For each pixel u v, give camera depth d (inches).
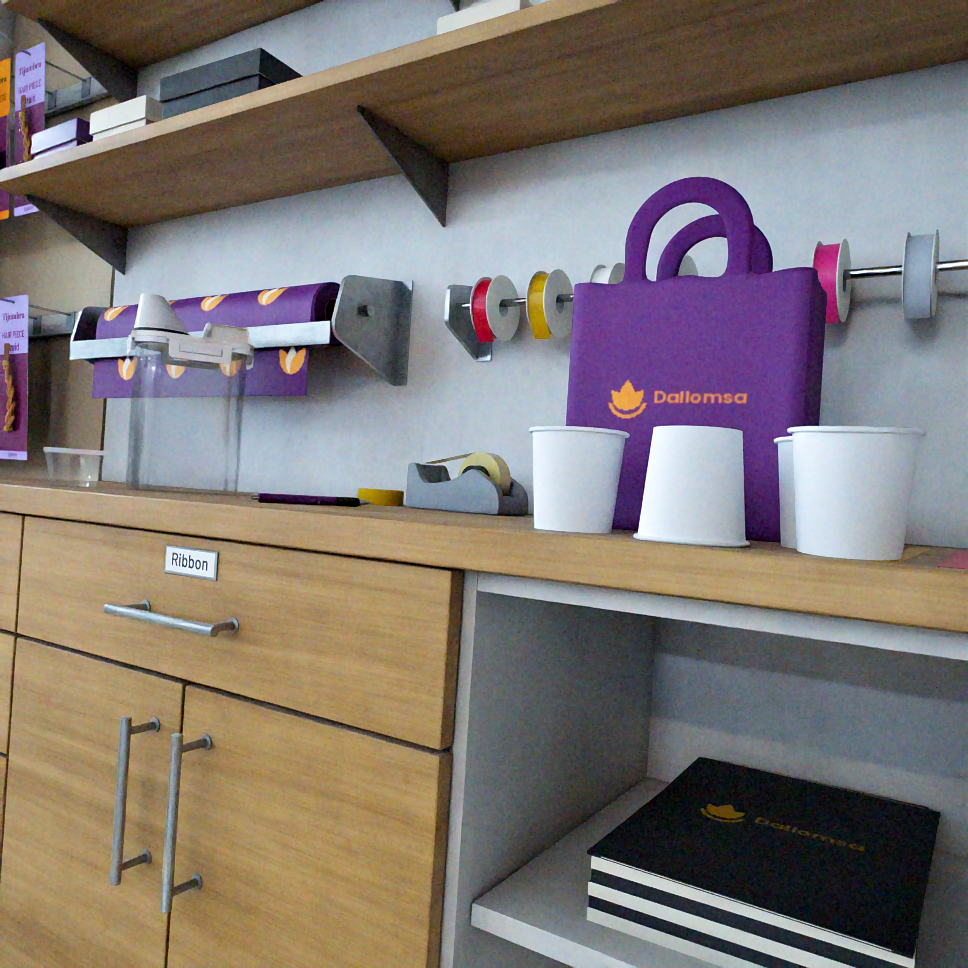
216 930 28.51
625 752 34.86
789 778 31.82
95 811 32.58
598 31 30.76
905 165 32.13
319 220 49.31
